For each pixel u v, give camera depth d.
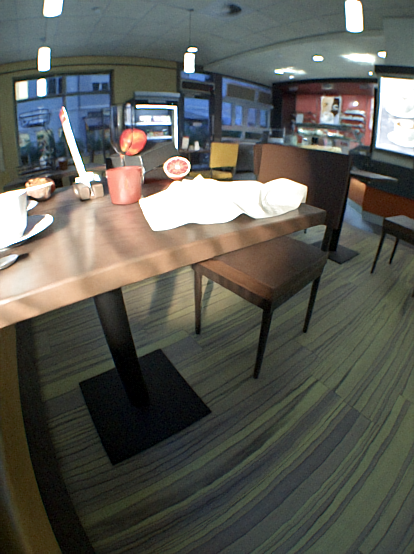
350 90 5.008
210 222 0.342
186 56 2.706
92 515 0.461
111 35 2.871
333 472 0.594
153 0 1.985
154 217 0.363
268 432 0.754
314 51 3.282
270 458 0.667
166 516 0.495
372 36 2.136
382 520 0.405
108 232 0.313
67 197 0.549
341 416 0.780
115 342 0.652
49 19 1.834
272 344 1.142
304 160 0.934
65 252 0.259
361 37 2.279
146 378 0.945
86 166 1.518
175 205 0.413
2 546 0.123
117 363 0.701
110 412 0.790
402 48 1.737
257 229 0.337
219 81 5.570
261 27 2.821
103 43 3.134
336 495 0.521
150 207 0.406
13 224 0.267
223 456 0.680
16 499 0.201
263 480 0.600
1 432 0.288
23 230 0.292
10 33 1.770
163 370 0.987
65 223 0.356
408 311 1.323
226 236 0.308
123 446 0.679
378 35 2.059
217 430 0.767
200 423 0.791
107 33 2.764
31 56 2.790
